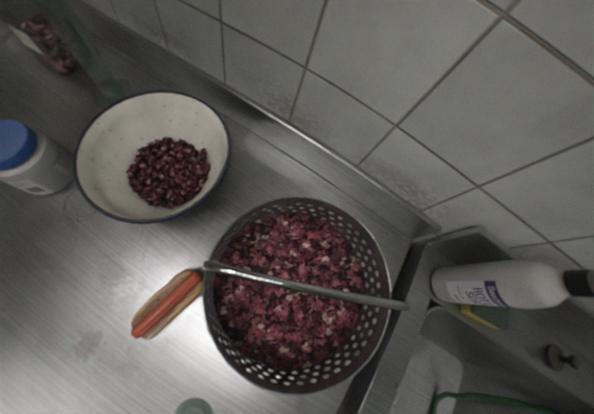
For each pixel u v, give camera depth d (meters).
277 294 0.266
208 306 0.213
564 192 0.218
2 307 0.280
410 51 0.207
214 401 0.297
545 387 0.436
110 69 0.456
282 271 0.275
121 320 0.309
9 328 0.274
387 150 0.329
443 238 0.389
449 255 0.413
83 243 0.334
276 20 0.256
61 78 0.426
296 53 0.280
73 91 0.421
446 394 0.604
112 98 0.432
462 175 0.284
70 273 0.315
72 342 0.286
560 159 0.197
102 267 0.328
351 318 0.270
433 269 0.415
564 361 0.374
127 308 0.316
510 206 0.274
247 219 0.258
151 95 0.346
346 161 0.386
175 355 0.308
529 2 0.135
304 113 0.365
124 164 0.363
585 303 0.320
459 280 0.341
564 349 0.410
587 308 0.313
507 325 0.369
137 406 0.276
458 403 0.615
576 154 0.186
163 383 0.292
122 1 0.363
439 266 0.419
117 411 0.269
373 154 0.353
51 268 0.312
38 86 0.410
